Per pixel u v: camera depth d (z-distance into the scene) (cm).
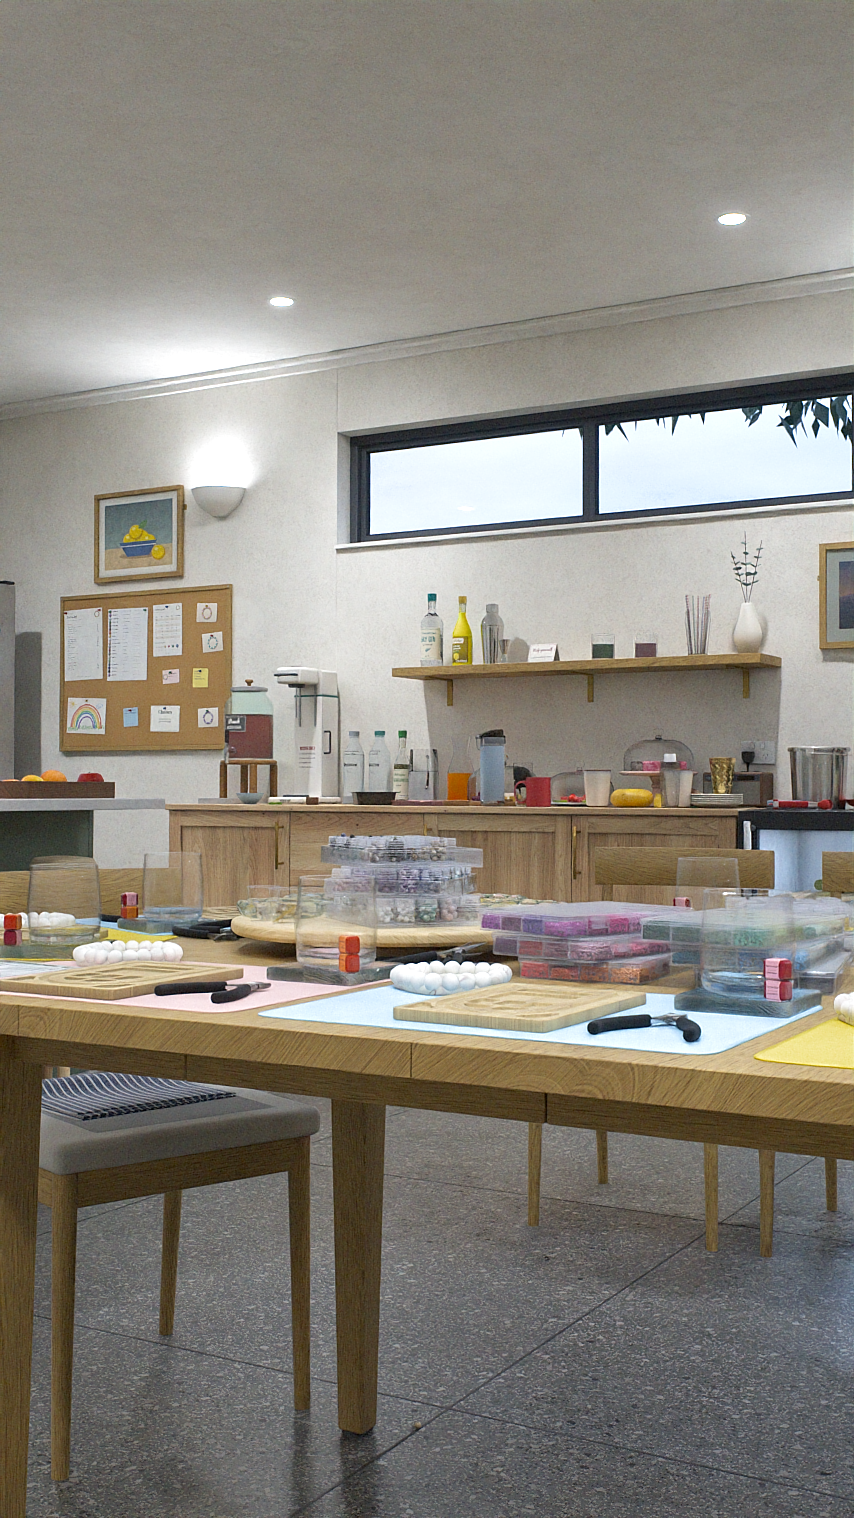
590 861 505.0
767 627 523.5
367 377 603.7
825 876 357.9
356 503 615.6
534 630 566.1
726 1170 393.3
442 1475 218.2
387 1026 125.3
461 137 407.4
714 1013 133.1
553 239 482.7
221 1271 309.9
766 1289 299.8
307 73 371.3
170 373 639.8
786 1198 366.5
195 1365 259.5
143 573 654.9
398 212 460.5
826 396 527.5
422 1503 209.7
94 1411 240.3
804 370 519.3
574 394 560.3
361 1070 120.9
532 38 353.7
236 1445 228.0
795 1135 127.3
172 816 588.5
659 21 345.8
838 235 478.7
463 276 517.7
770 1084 105.0
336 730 601.8
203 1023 128.5
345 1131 231.7
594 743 553.5
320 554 612.6
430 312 556.9
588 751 554.6
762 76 372.2
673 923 152.4
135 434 660.1
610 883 381.3
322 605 611.6
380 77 373.2
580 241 484.4
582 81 375.1
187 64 366.9
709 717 532.8
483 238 482.0
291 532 619.6
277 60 364.7
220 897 577.6
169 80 375.2
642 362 547.8
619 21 345.8
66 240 484.9
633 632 547.2
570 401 561.1
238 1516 205.8
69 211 460.5
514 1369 258.1
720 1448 227.5
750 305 528.9
